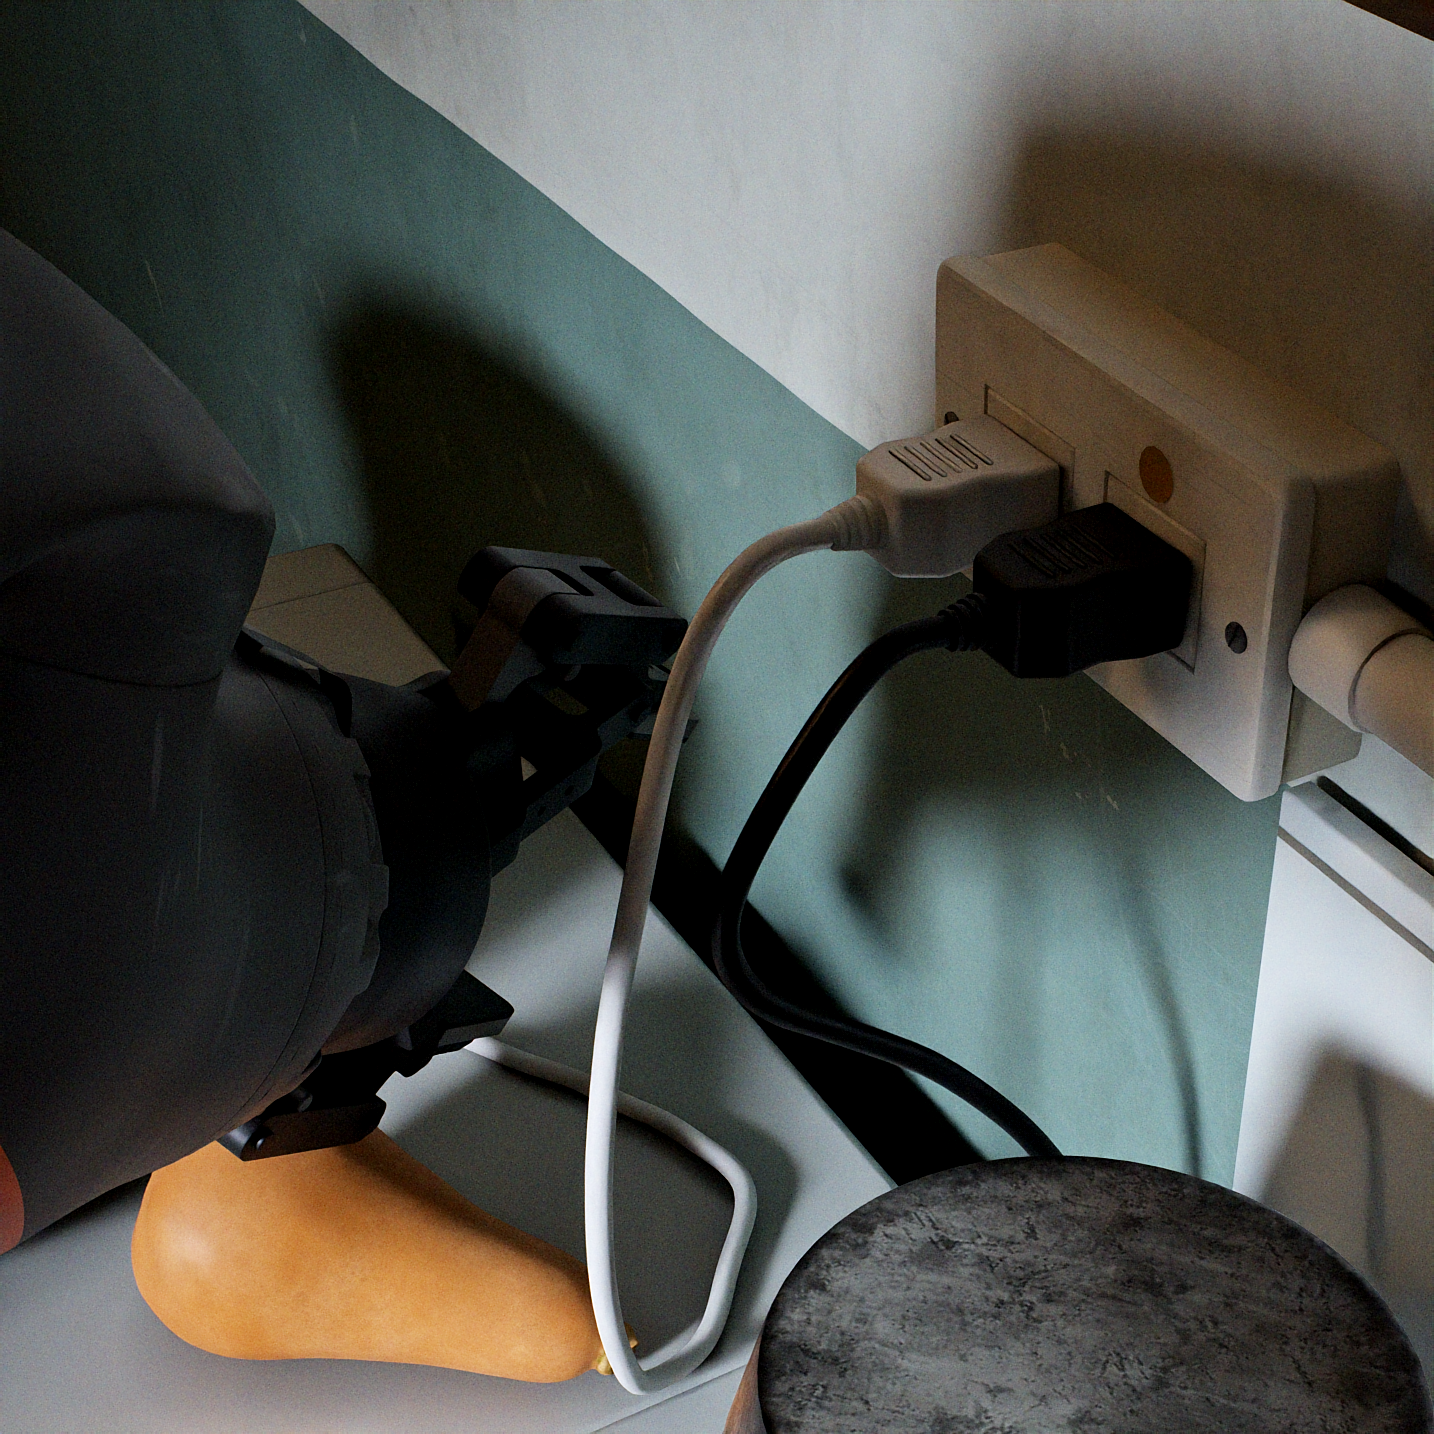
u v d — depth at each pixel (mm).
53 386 248
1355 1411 375
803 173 585
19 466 233
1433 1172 479
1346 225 424
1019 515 477
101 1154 320
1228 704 456
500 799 489
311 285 958
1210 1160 579
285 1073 381
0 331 244
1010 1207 404
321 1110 512
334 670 844
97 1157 319
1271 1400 375
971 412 500
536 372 781
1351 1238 514
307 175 914
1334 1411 375
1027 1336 379
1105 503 464
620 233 688
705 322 660
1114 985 590
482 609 471
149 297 1194
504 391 812
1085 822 575
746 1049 697
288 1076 384
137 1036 301
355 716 426
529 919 740
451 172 785
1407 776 463
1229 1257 400
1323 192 427
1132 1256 398
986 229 524
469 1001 570
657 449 718
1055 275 489
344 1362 596
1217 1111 568
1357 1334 389
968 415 502
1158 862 553
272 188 958
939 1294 385
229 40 940
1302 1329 389
